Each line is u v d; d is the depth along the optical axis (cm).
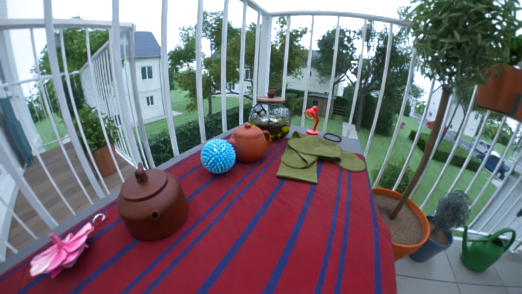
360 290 12.4
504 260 35.3
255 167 34.4
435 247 45.1
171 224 17.1
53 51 9.6
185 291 11.5
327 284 13.5
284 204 25.1
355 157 40.1
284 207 24.5
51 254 7.2
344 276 14.2
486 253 35.2
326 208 24.5
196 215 21.2
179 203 18.8
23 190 8.5
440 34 23.2
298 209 24.2
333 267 15.4
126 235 15.3
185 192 25.2
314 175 32.4
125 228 16.1
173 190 18.4
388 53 48.8
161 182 17.6
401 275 50.0
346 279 13.8
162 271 12.7
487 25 14.3
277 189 28.4
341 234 19.8
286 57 66.5
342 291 12.6
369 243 17.9
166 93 32.2
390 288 12.2
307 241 18.9
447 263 48.3
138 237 15.0
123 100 23.1
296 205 25.0
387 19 42.4
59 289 6.0
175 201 17.9
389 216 52.7
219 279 13.5
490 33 15.0
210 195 25.4
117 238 14.4
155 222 15.3
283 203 25.3
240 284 13.3
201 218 20.8
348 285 13.1
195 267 14.2
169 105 34.0
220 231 19.3
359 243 18.1
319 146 42.7
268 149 42.7
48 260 6.6
